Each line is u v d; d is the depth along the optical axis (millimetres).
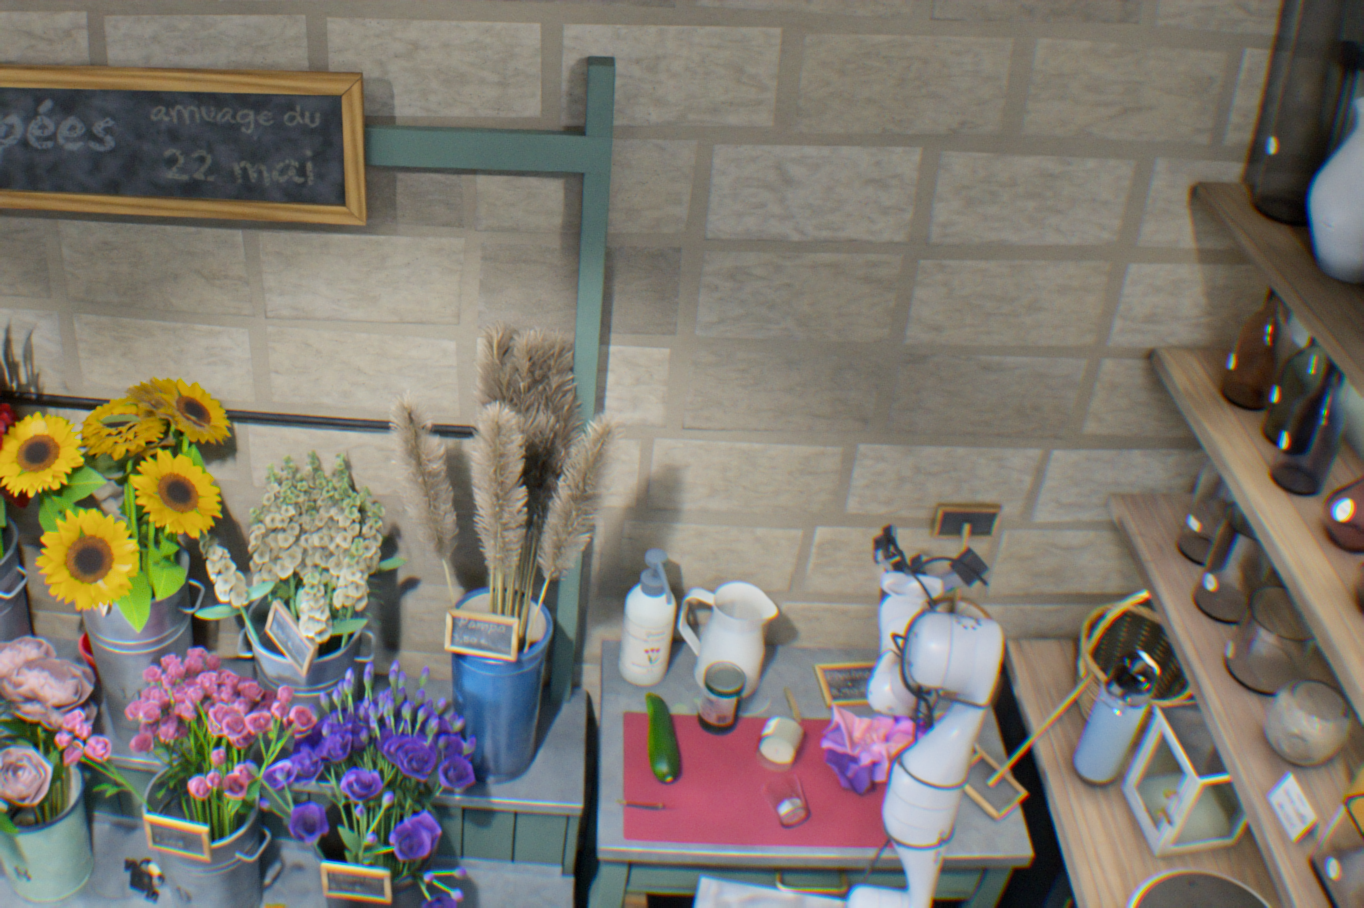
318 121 1947
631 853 1918
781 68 1878
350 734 2058
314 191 1997
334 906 2073
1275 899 1611
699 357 2098
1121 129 1819
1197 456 2019
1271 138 1649
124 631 2154
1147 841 1758
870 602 2255
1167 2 1727
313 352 2215
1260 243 1605
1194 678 1645
